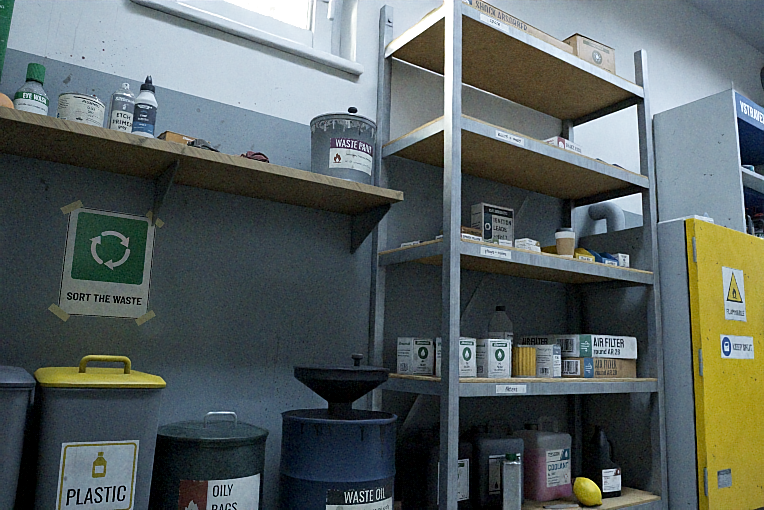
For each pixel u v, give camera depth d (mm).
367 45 1994
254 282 1662
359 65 1927
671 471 2030
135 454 1064
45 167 1397
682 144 2800
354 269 1854
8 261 1330
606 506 1817
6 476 952
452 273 1553
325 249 1804
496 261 1906
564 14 2656
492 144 1855
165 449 1250
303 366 1462
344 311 1815
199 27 1662
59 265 1389
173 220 1555
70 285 1396
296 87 1818
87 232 1432
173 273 1538
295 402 1686
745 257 2269
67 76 1449
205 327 1568
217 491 1228
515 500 1652
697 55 3344
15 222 1347
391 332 1903
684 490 1982
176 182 1555
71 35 1466
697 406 1985
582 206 2548
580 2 2741
